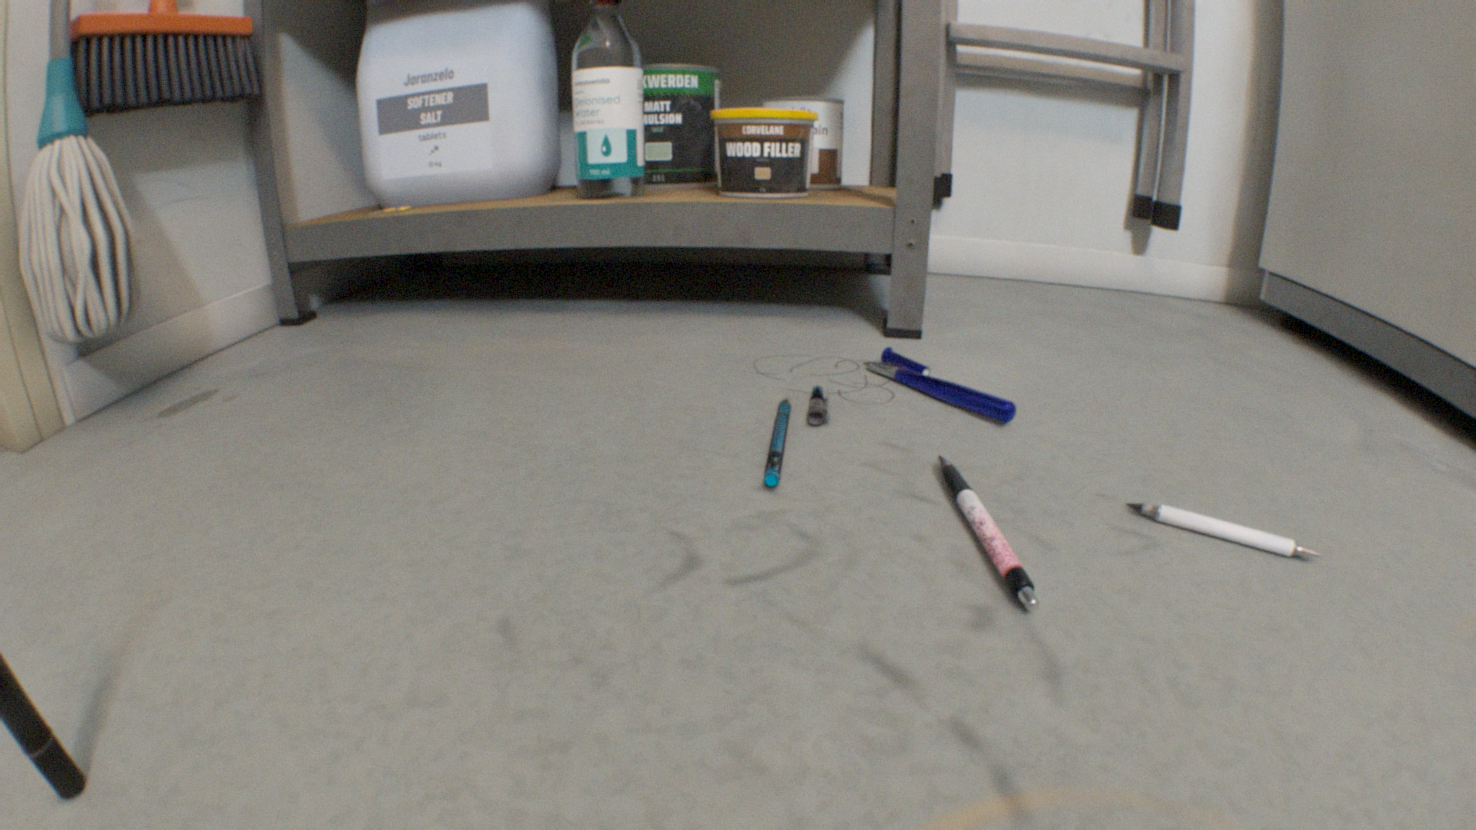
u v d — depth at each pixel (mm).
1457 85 337
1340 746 168
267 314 719
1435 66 363
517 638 251
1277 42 703
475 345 621
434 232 656
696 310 730
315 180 786
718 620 264
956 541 314
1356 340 585
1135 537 310
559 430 436
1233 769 173
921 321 623
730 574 293
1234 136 785
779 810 181
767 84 881
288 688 212
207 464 382
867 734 208
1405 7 379
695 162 775
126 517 312
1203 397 499
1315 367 599
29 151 350
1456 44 319
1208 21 720
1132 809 167
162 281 555
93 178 368
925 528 326
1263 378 553
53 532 287
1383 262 513
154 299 547
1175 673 220
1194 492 350
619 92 614
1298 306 705
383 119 701
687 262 1002
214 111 582
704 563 301
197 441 417
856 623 262
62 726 164
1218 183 822
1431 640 202
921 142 552
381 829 164
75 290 374
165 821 145
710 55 873
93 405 469
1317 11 543
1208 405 482
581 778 191
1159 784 174
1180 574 278
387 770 185
